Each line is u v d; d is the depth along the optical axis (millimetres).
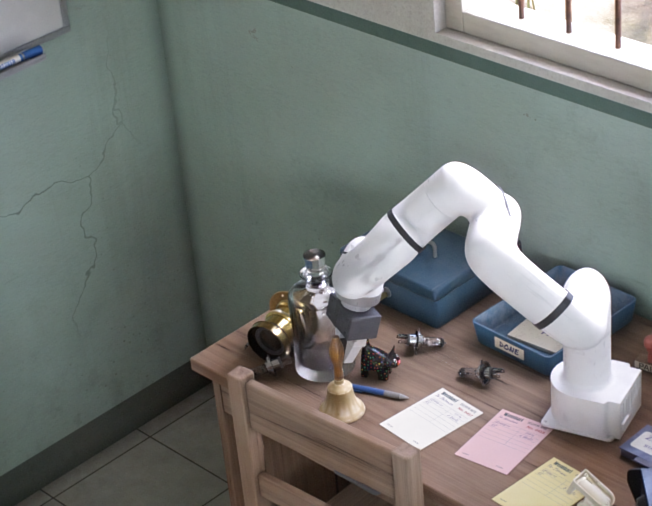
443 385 3237
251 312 4349
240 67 3954
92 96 4029
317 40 3723
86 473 4346
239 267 4301
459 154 3560
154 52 4118
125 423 4445
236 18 3888
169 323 4442
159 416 4517
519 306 2883
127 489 4281
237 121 4049
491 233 2857
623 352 3276
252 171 4092
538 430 3101
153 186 4253
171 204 4314
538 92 3329
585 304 2894
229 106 4047
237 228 4235
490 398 3192
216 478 4288
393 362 3239
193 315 4494
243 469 3216
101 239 4189
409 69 3558
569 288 2965
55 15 3866
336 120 3793
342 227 3940
